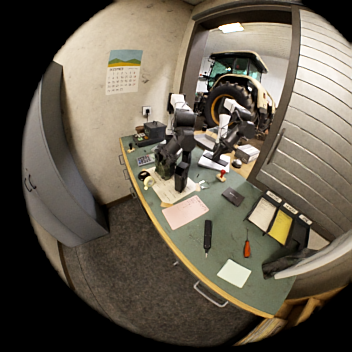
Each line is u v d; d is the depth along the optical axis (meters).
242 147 0.961
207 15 0.370
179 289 0.571
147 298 0.372
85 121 0.528
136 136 0.837
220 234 0.391
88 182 0.754
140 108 0.902
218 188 0.615
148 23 0.329
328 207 0.326
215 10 0.285
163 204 0.457
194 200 0.515
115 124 0.789
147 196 0.470
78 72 0.226
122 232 0.908
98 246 0.604
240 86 2.921
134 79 0.682
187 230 0.383
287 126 0.432
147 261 0.746
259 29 2.013
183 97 0.498
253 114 2.876
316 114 0.306
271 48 3.261
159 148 0.404
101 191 0.930
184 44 0.686
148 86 0.825
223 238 0.377
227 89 3.022
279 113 0.437
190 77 0.875
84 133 0.564
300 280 0.417
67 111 0.325
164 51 0.673
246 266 0.278
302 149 0.407
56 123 0.225
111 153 0.886
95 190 0.856
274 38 2.241
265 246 0.350
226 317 0.289
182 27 0.545
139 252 0.799
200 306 0.422
